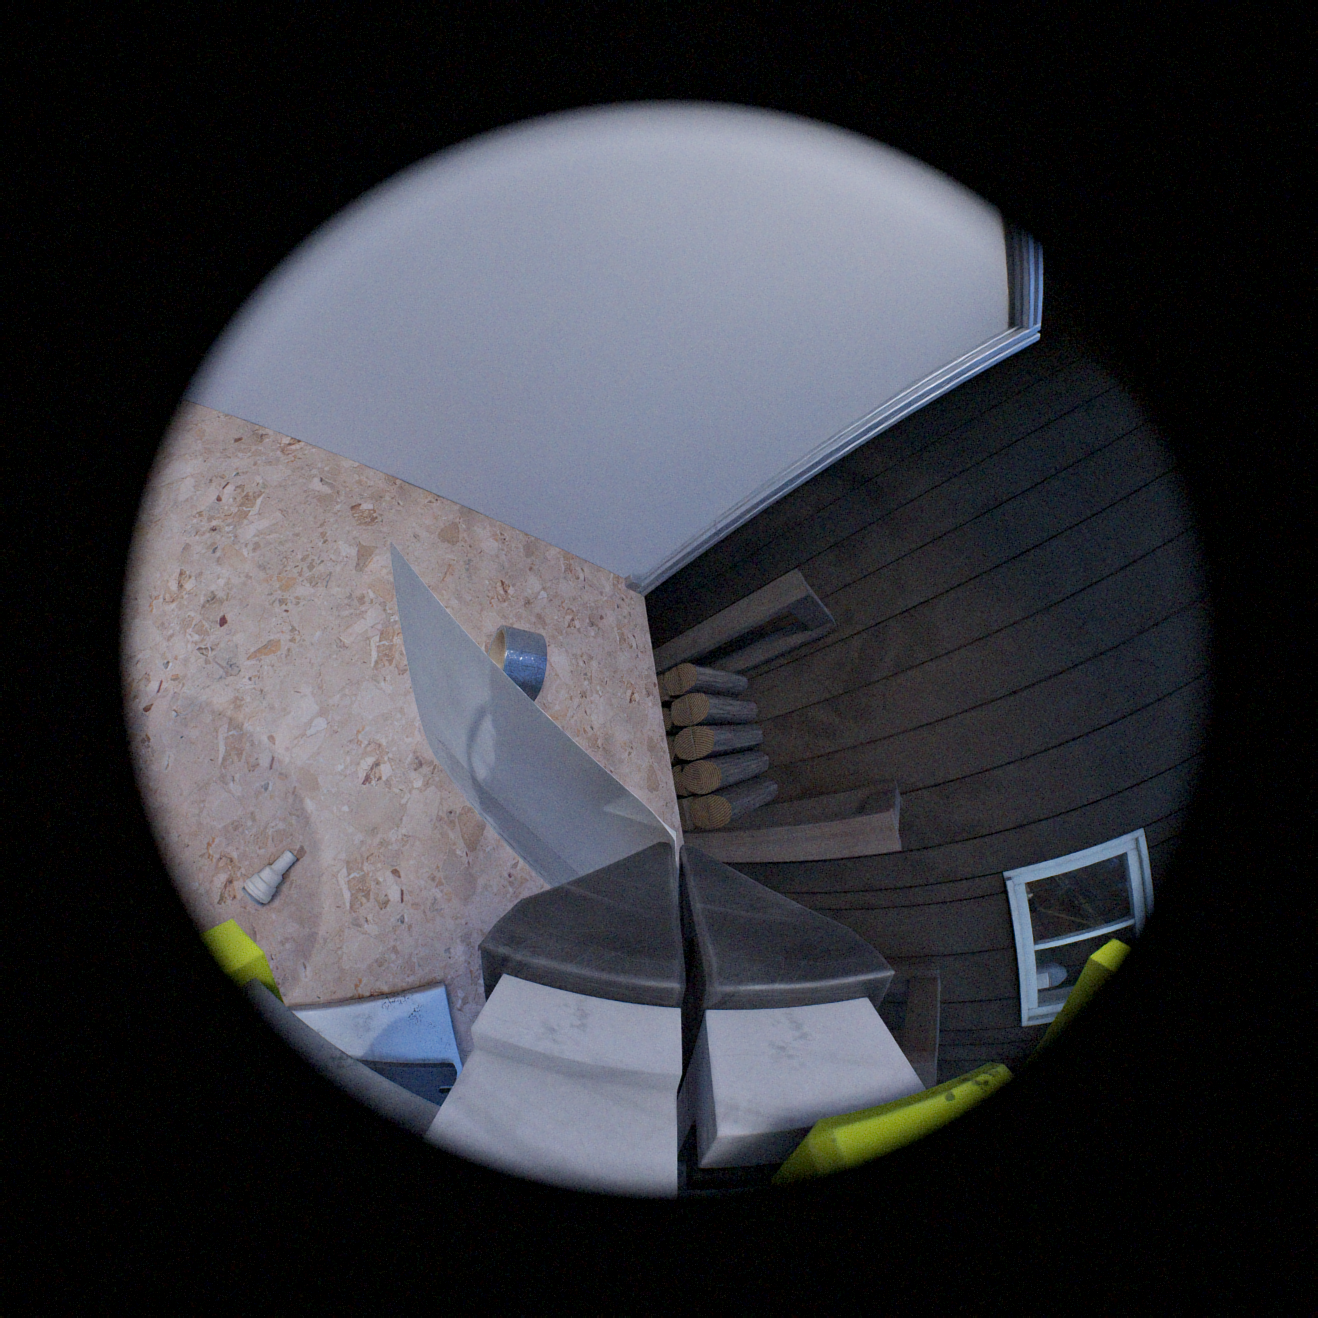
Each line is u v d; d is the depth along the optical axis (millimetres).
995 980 412
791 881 967
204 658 120
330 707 205
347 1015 93
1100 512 457
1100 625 463
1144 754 321
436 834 234
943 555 832
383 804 210
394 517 316
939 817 704
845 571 1083
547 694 406
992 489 717
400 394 240
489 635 373
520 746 109
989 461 721
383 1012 114
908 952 623
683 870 64
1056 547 567
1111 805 362
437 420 285
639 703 538
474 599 375
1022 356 577
